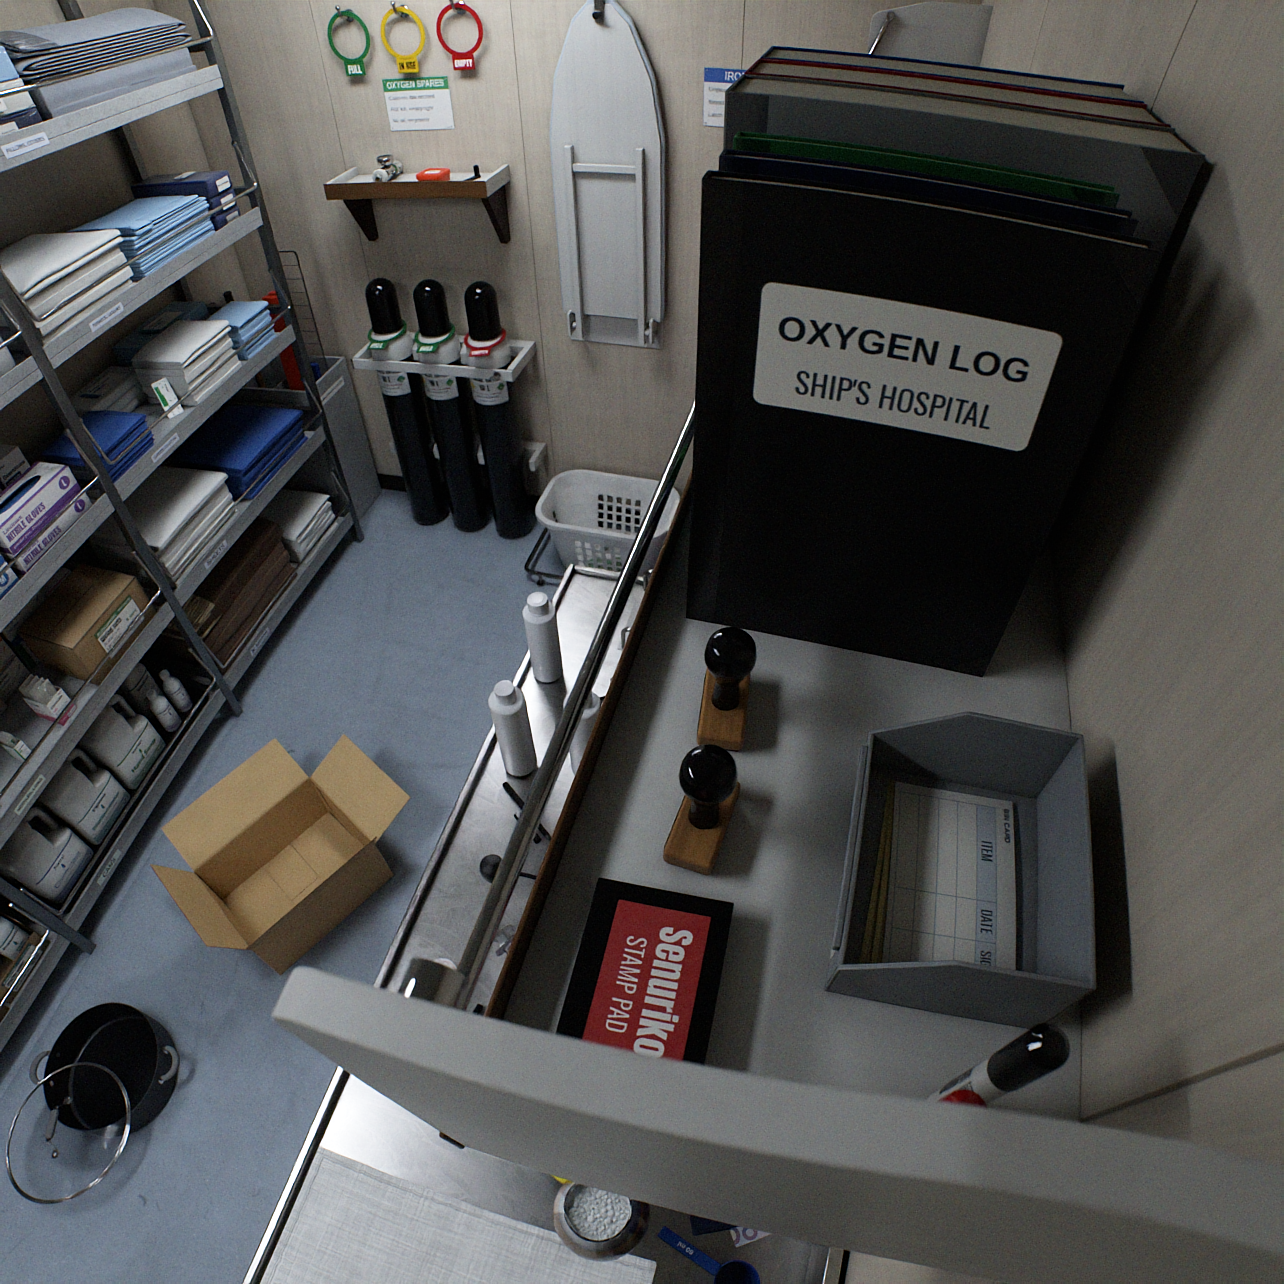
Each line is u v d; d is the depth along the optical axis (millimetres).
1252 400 312
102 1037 1730
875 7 1491
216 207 1777
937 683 525
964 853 435
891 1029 379
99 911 1963
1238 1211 104
